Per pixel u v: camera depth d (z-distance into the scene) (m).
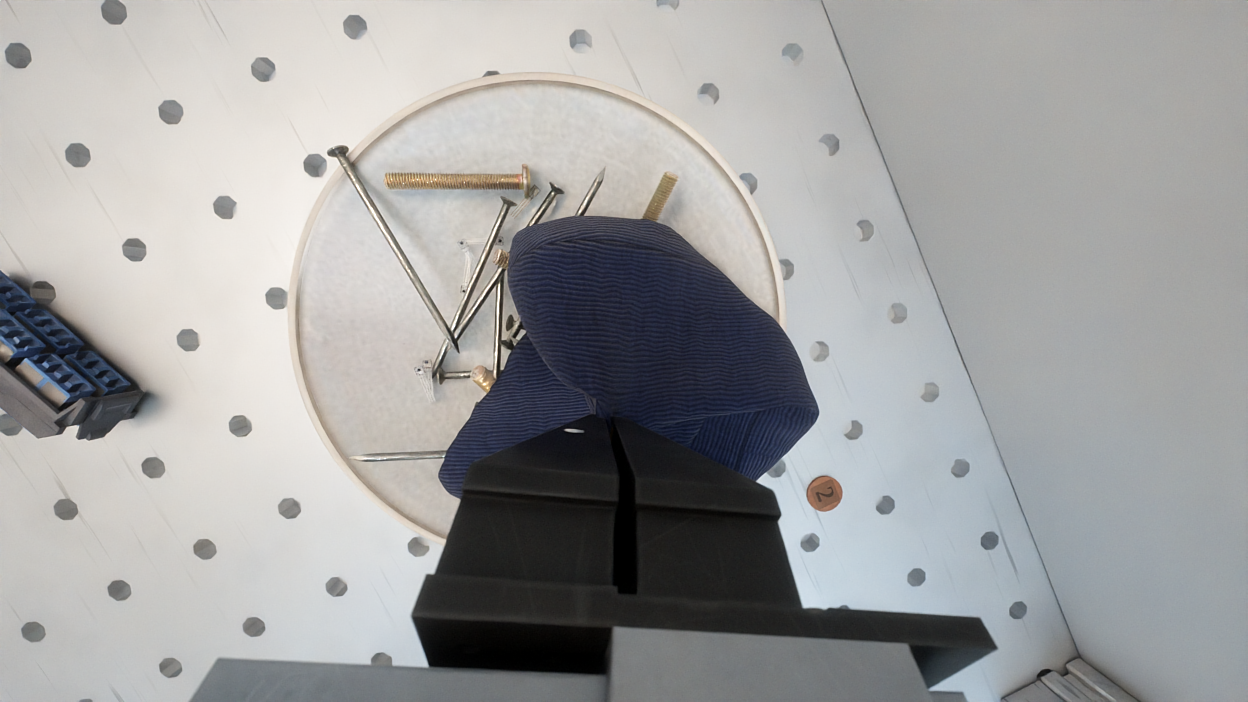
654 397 0.176
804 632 0.057
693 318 0.194
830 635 0.058
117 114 0.222
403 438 0.215
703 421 0.210
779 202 0.247
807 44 0.240
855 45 0.230
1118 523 0.212
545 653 0.061
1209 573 0.183
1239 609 0.178
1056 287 0.188
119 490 0.238
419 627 0.054
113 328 0.231
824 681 0.053
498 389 0.186
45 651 0.243
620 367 0.168
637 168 0.212
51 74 0.218
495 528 0.066
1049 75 0.156
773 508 0.074
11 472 0.234
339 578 0.262
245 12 0.221
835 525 0.266
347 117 0.229
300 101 0.227
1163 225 0.145
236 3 0.221
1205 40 0.119
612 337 0.168
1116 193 0.153
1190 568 0.189
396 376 0.218
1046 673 0.290
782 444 0.206
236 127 0.226
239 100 0.225
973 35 0.174
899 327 0.258
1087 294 0.178
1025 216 0.187
